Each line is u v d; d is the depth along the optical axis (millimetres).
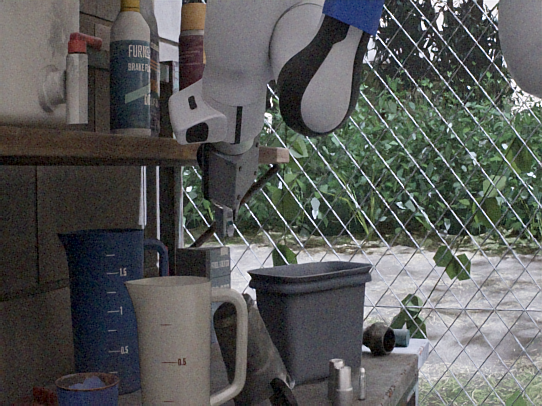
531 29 555
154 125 1369
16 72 817
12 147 802
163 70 1701
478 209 1811
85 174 1501
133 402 1171
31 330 1329
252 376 1050
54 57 880
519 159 1769
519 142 1765
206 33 970
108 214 1583
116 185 1613
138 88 1222
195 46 1427
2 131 786
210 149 1055
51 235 1393
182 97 1034
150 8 1355
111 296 1195
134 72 1218
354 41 899
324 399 1177
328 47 892
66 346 1432
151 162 1291
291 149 1956
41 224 1364
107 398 843
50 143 869
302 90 907
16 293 1298
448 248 1756
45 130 860
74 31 927
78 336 1210
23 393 1302
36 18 845
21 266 1305
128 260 1210
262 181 1670
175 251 1735
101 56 1459
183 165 1626
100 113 1555
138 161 1202
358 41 902
